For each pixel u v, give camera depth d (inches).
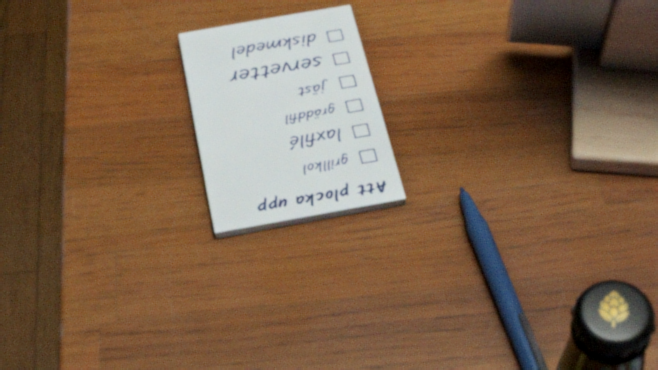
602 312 18.86
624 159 31.29
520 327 28.92
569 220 31.00
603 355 18.73
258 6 35.10
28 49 91.09
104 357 29.35
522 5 31.29
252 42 34.07
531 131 32.50
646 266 30.22
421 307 29.82
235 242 30.95
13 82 89.46
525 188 31.55
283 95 33.06
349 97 32.96
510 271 30.27
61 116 87.66
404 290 30.08
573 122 31.97
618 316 18.81
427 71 33.66
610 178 31.63
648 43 31.30
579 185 31.55
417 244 30.76
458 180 31.74
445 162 32.05
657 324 29.36
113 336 29.64
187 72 33.58
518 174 31.78
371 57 33.98
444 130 32.59
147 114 33.17
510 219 31.07
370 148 32.05
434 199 31.46
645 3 29.42
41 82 89.37
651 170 31.42
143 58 34.21
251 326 29.68
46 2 93.53
